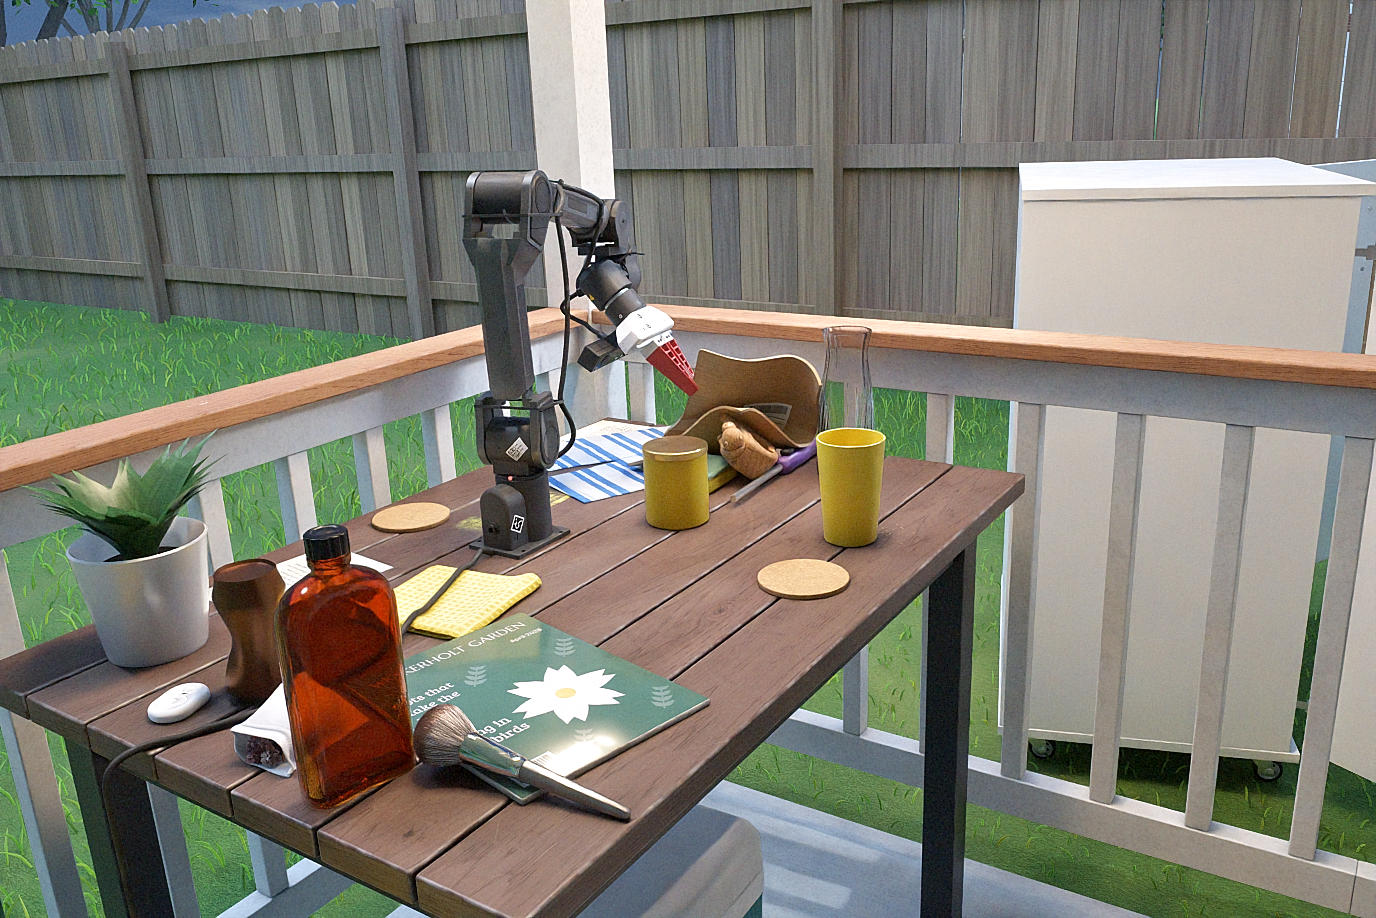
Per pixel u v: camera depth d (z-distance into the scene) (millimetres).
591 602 1222
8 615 1208
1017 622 1683
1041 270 1871
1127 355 1469
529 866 798
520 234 1284
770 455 1561
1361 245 2551
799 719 1955
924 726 1820
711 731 961
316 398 1479
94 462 1239
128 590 1081
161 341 6726
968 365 1615
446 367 1701
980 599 2875
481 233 1313
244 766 937
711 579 1268
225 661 1122
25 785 1251
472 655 1098
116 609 1088
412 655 1119
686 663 1081
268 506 3703
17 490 1197
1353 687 1897
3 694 1093
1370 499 1815
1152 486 1926
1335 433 1382
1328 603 1440
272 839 1015
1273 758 2007
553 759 918
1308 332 1793
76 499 1117
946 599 1581
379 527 1459
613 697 1010
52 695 1068
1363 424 1362
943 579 1575
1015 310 2332
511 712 992
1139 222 1811
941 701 1629
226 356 6122
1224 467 1466
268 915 1551
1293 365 1366
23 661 1139
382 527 1456
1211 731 1567
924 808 1694
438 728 896
